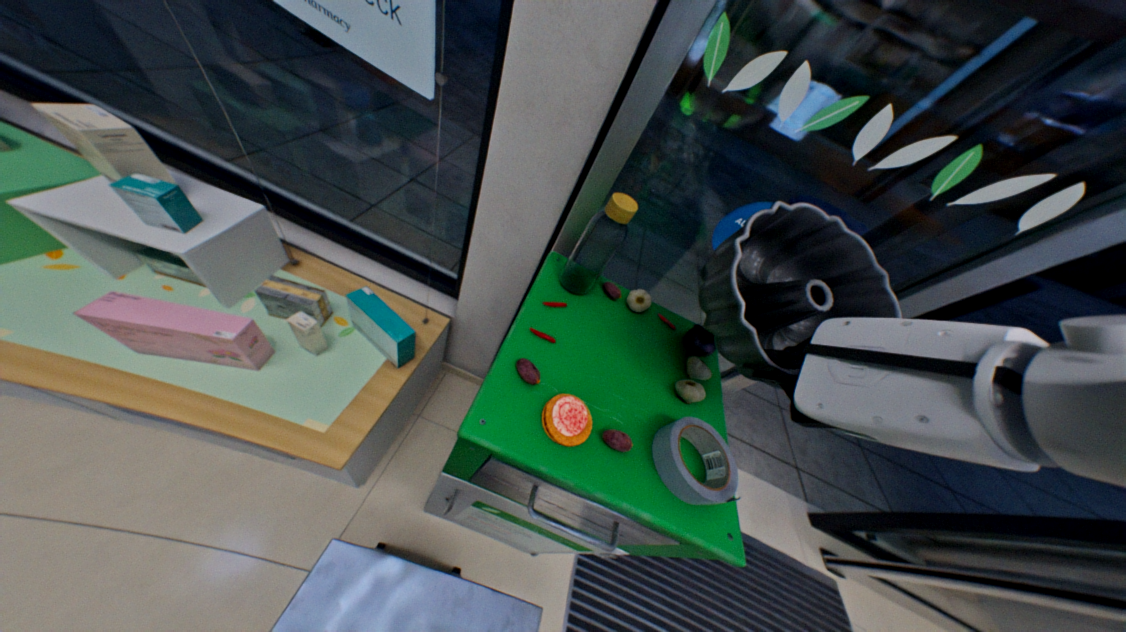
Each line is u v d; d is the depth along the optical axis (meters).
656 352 0.605
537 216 0.758
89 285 0.866
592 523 0.543
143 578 0.933
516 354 0.486
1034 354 0.224
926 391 0.237
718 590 1.400
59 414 1.054
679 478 0.428
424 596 0.411
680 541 0.465
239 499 1.046
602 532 0.569
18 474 0.980
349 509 1.109
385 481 1.182
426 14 0.489
